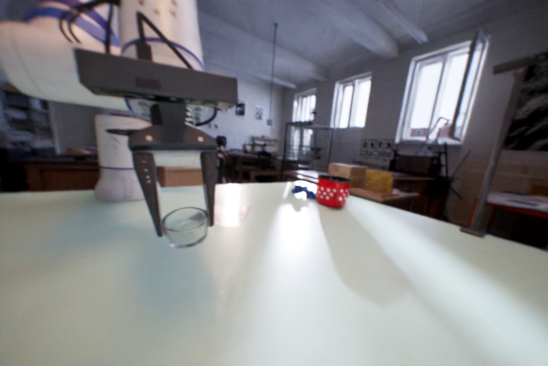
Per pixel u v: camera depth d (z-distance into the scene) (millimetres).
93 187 1621
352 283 342
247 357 207
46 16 283
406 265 416
